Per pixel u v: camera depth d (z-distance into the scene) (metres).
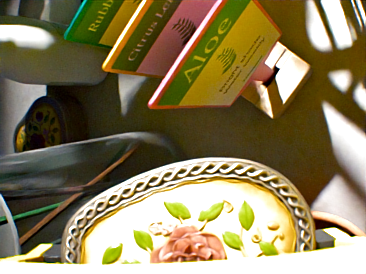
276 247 0.098
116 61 0.126
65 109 0.318
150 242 0.099
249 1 0.121
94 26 0.137
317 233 0.115
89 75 0.300
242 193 0.104
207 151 0.301
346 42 0.249
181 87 0.127
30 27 0.239
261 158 0.284
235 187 0.104
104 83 0.331
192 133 0.304
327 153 0.264
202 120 0.300
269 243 0.098
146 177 0.106
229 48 0.138
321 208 0.270
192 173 0.105
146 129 0.320
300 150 0.272
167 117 0.311
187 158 0.308
